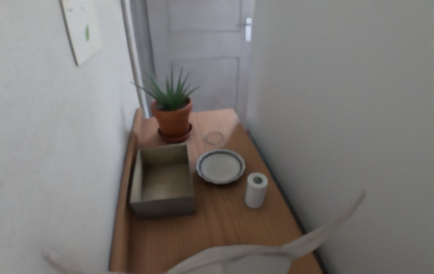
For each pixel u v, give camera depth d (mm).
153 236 389
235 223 417
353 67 275
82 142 289
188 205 412
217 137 668
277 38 489
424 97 173
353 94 285
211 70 1642
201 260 195
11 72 144
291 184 521
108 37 455
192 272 195
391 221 227
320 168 393
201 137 668
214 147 626
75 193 244
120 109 526
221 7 1364
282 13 442
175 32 1422
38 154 179
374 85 243
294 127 477
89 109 327
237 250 200
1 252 105
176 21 1371
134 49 703
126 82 620
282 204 452
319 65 354
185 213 428
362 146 279
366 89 258
